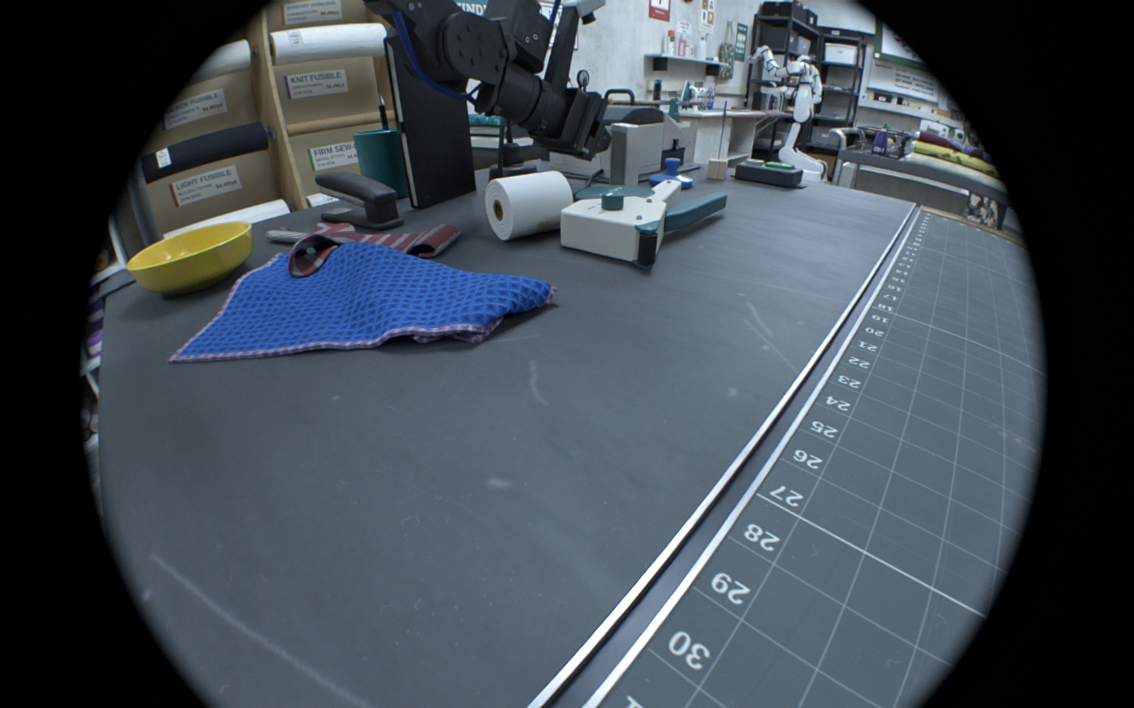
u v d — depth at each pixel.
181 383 0.231
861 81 4.995
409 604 0.129
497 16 0.388
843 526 0.147
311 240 0.352
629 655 0.116
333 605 0.127
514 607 0.128
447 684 0.110
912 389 0.213
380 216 0.463
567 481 0.169
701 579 0.134
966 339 0.256
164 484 0.166
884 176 1.751
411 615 0.126
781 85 4.410
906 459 0.172
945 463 0.169
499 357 0.245
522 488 0.167
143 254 0.346
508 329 0.273
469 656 0.116
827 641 0.115
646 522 0.153
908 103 4.652
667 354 0.245
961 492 0.155
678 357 0.242
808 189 0.640
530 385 0.222
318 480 0.171
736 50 4.218
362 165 0.573
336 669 0.111
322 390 0.222
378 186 0.460
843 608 0.122
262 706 0.100
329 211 0.529
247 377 0.234
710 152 3.555
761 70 4.811
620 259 0.370
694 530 0.155
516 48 0.405
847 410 0.200
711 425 0.194
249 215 1.597
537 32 0.406
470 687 0.109
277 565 0.138
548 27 0.413
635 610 0.131
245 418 0.204
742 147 4.245
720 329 0.267
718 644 0.117
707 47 3.821
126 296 0.361
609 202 0.378
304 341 0.258
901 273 0.351
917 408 0.200
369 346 0.255
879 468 0.169
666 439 0.187
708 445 0.184
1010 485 0.154
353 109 1.921
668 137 0.701
